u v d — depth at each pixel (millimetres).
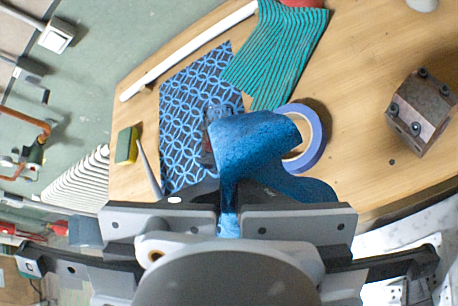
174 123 648
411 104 281
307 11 471
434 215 576
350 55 424
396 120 305
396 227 642
